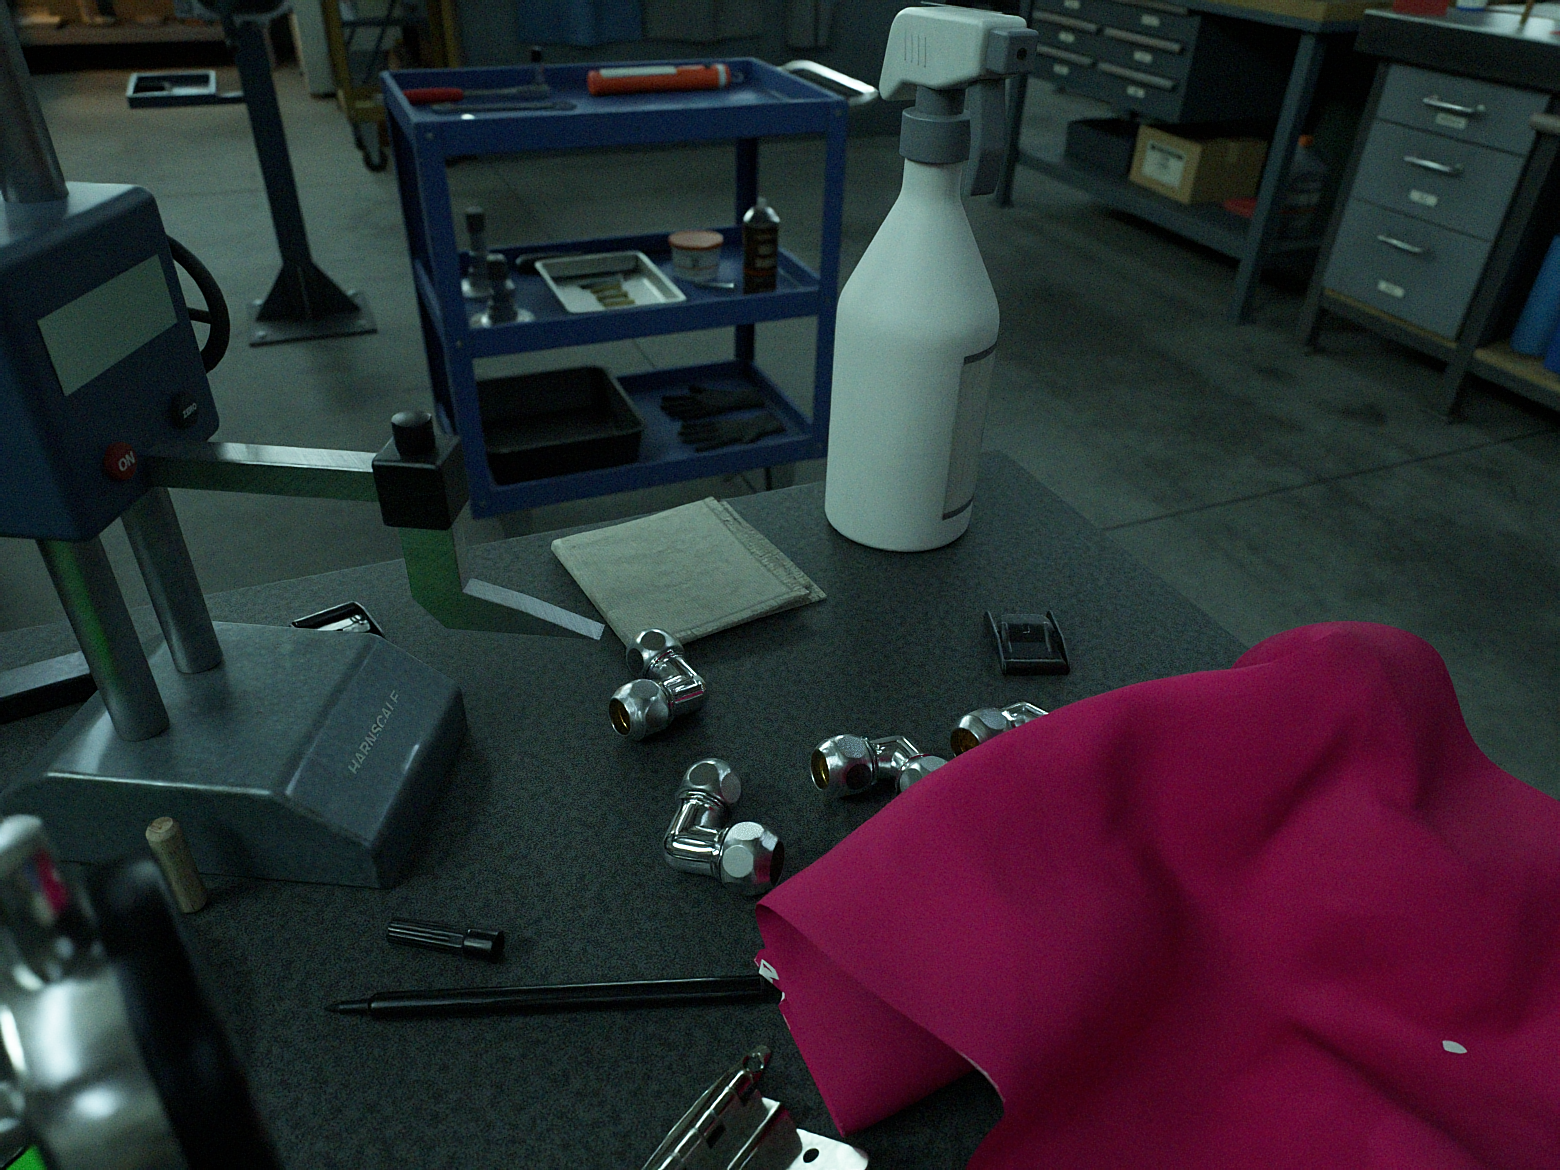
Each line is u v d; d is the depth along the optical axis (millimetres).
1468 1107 326
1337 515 2445
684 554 565
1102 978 304
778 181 4679
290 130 5178
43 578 2093
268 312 3166
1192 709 332
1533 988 347
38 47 6436
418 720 424
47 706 461
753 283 2012
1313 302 3177
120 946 142
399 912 382
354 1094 327
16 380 290
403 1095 327
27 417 296
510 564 565
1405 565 2280
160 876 153
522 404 2262
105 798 373
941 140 486
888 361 524
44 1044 136
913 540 578
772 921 326
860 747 425
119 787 369
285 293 3156
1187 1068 340
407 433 328
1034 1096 286
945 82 465
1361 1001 355
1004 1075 273
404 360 2996
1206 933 358
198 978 143
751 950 374
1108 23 3706
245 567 2144
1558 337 2618
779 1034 348
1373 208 2923
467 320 1914
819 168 4886
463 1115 323
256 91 2834
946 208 506
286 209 3008
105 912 146
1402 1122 286
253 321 3164
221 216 4028
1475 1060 345
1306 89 3049
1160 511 2436
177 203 4146
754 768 447
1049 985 291
